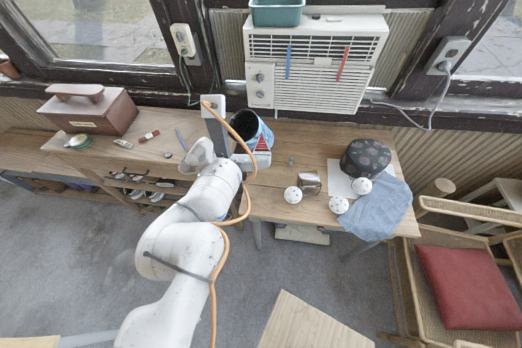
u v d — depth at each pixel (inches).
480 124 37.41
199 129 38.70
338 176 35.99
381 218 31.25
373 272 52.91
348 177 35.78
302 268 54.17
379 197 33.22
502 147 41.74
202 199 11.37
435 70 30.09
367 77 29.03
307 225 36.19
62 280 54.98
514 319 31.36
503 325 31.37
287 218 31.96
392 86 37.54
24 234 62.91
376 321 47.13
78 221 64.63
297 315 27.58
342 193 34.03
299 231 56.62
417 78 33.09
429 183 54.80
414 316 36.62
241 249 57.67
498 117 34.13
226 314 49.02
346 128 42.78
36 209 67.73
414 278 37.59
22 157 56.16
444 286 33.82
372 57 27.60
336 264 54.37
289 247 57.44
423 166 49.80
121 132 38.02
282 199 33.90
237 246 58.19
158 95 41.35
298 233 56.37
